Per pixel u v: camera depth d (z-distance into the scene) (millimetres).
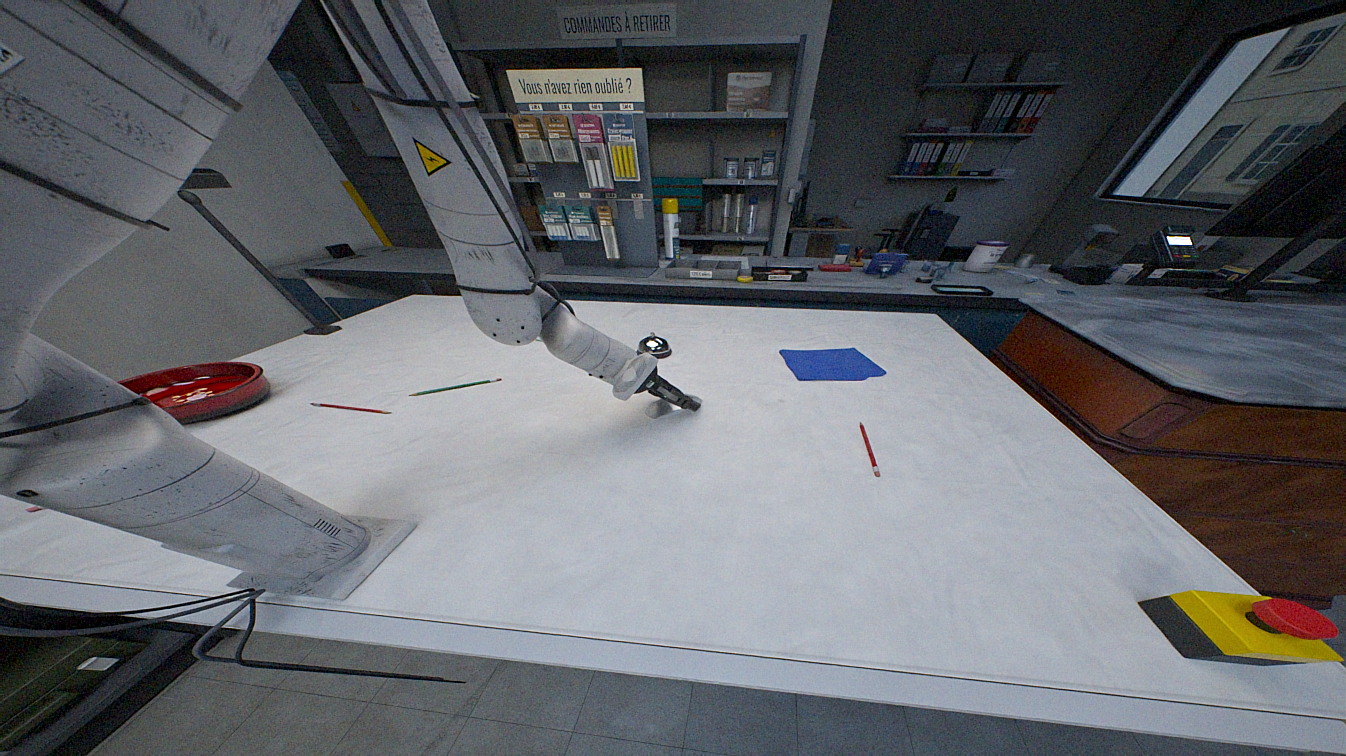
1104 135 3696
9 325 167
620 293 1246
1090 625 349
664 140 2288
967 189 4185
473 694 991
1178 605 334
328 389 704
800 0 1781
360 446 563
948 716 959
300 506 331
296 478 504
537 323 382
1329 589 998
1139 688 307
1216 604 315
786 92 2051
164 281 1131
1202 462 649
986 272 1384
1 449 218
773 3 1798
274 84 1309
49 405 225
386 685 1007
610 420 625
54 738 816
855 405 670
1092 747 909
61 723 838
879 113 3747
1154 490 731
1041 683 309
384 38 203
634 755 891
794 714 960
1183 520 806
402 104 216
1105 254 3422
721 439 583
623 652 329
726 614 355
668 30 1708
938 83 3366
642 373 475
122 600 365
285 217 1393
